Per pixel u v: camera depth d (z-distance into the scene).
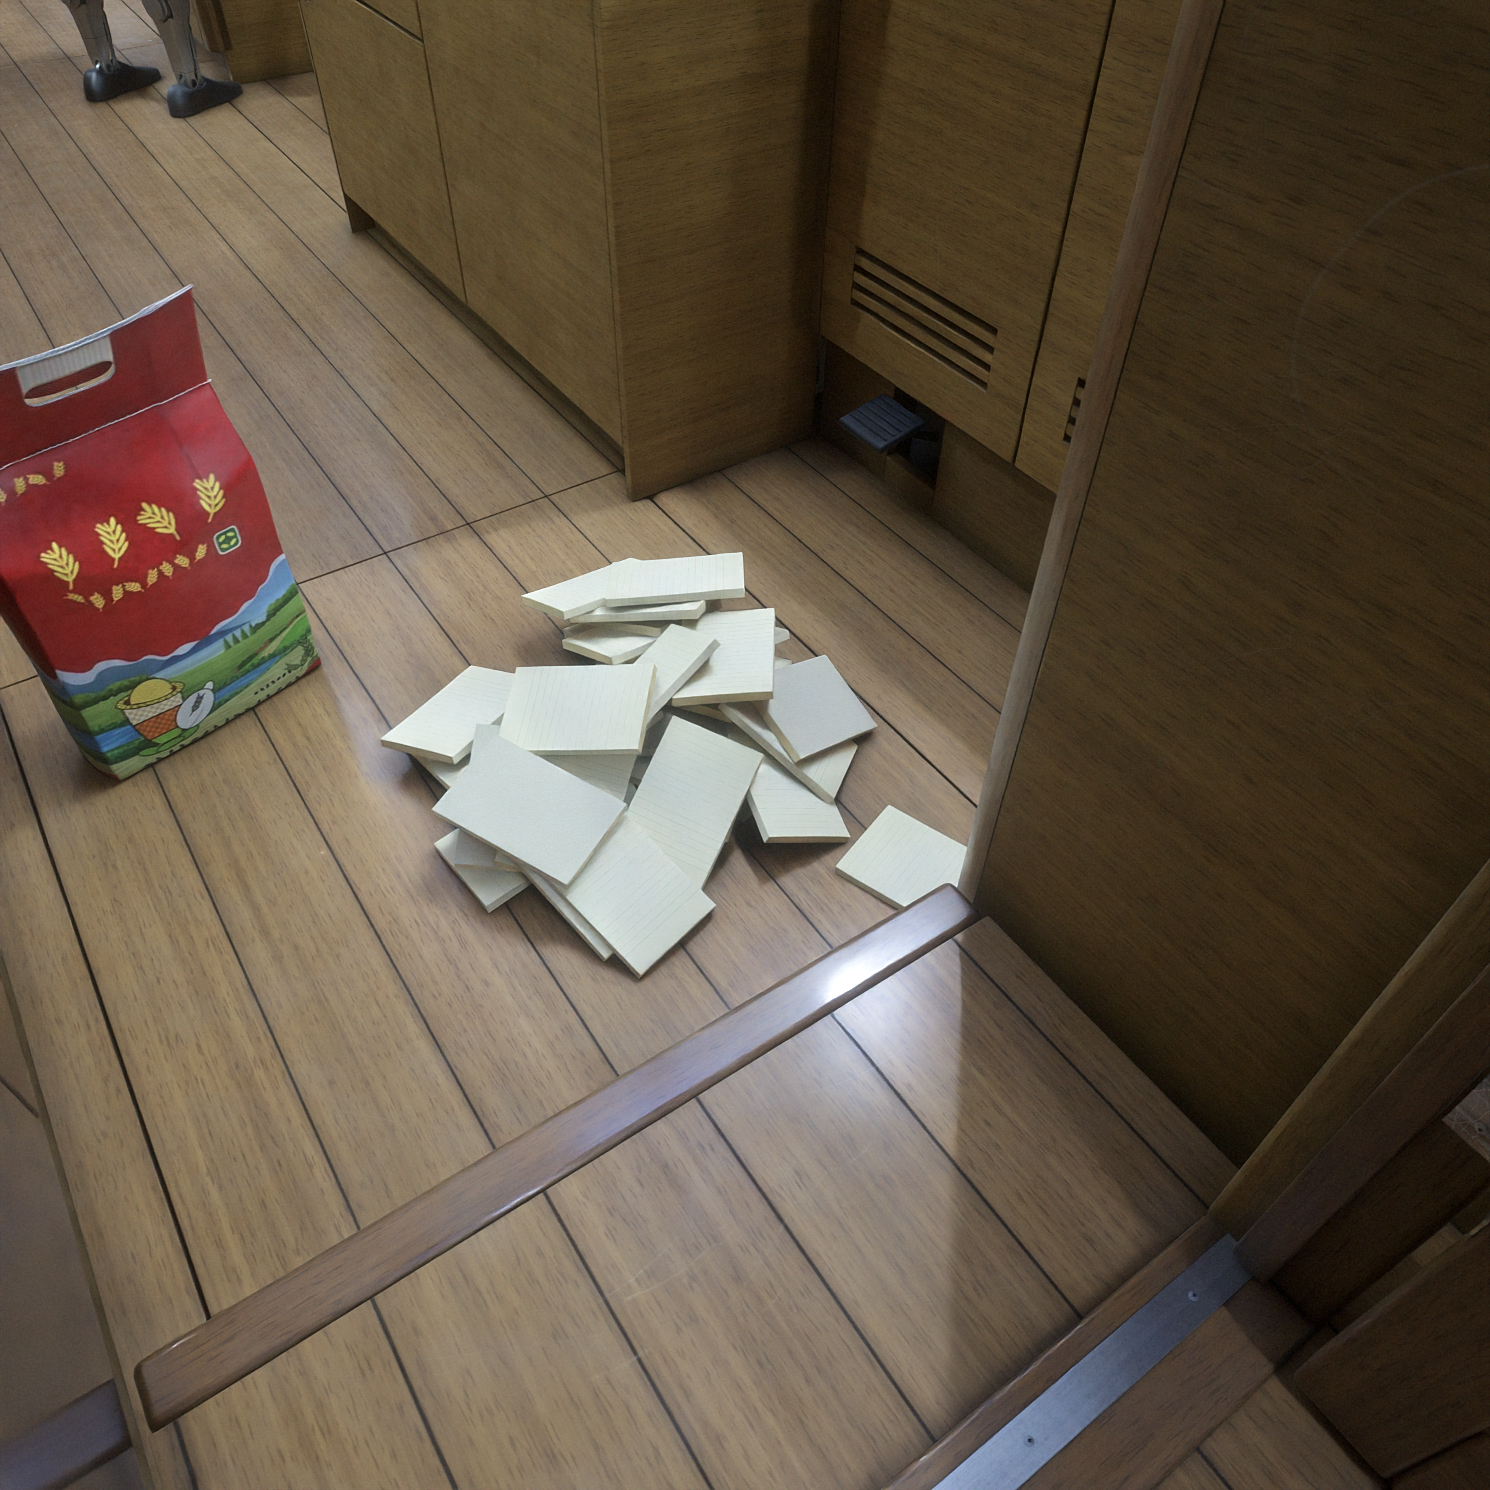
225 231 2.141
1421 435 0.474
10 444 0.987
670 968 1.067
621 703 1.137
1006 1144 0.769
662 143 1.268
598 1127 0.771
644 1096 0.787
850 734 1.234
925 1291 0.704
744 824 1.186
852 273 1.436
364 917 1.100
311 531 1.515
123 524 1.074
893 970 0.862
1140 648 0.658
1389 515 0.500
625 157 1.253
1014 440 1.316
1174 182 0.522
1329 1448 0.641
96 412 1.028
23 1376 0.523
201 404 1.098
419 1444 0.643
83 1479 0.534
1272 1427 0.648
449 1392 0.662
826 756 1.209
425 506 1.558
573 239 1.395
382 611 1.407
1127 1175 0.756
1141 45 0.989
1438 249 0.439
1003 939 0.881
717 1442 0.647
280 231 2.145
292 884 1.125
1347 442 0.502
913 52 1.206
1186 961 0.737
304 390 1.758
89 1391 0.596
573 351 1.529
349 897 1.115
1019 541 1.425
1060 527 0.676
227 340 1.860
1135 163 1.041
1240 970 0.698
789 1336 0.685
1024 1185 0.750
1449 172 0.426
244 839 1.162
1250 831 0.644
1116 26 1.002
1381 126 0.439
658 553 1.496
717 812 1.130
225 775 1.220
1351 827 0.585
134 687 1.153
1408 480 0.486
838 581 1.462
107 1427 0.597
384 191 1.898
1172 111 0.510
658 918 1.078
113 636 1.106
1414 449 0.479
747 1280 0.707
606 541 1.511
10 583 1.013
